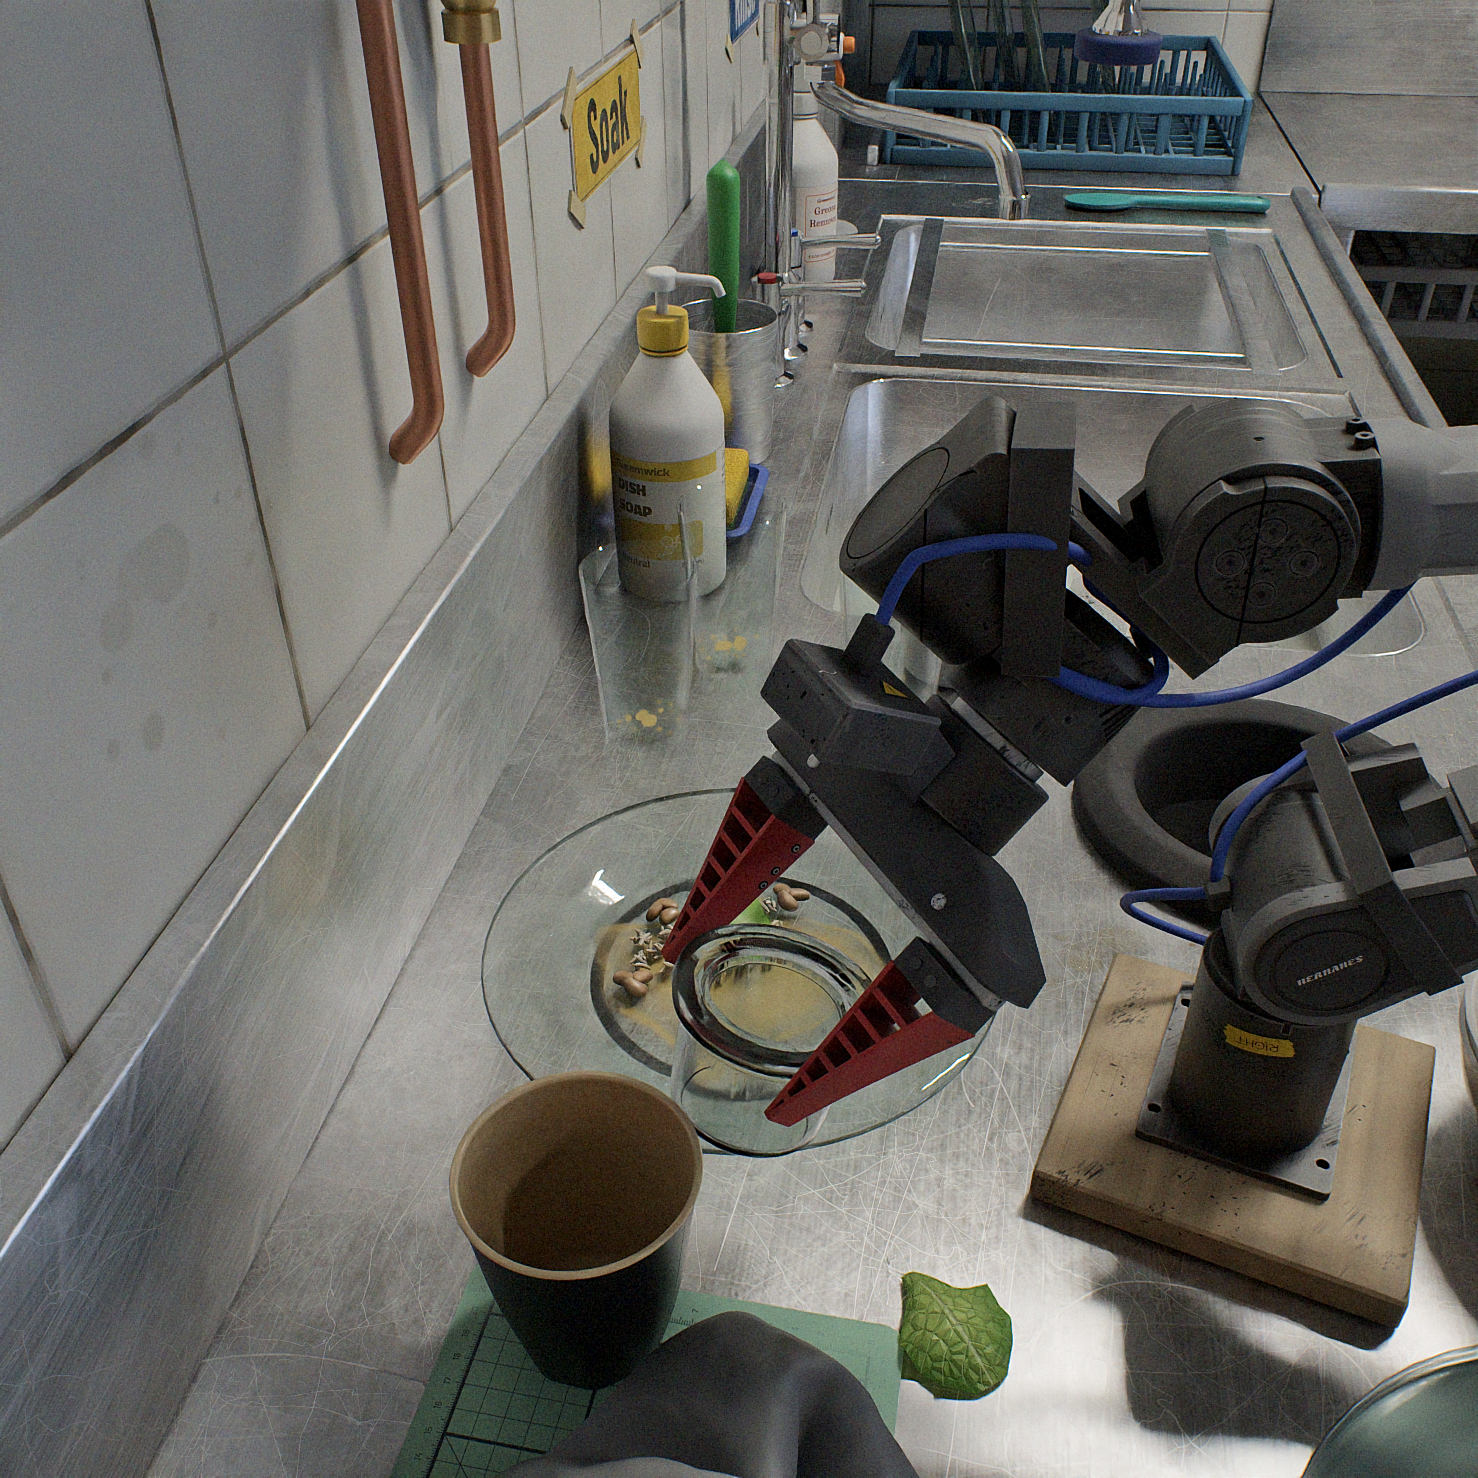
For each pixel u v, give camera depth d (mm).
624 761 878
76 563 469
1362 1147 612
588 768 872
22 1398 440
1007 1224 604
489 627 818
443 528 799
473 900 774
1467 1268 585
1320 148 2130
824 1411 494
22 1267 434
